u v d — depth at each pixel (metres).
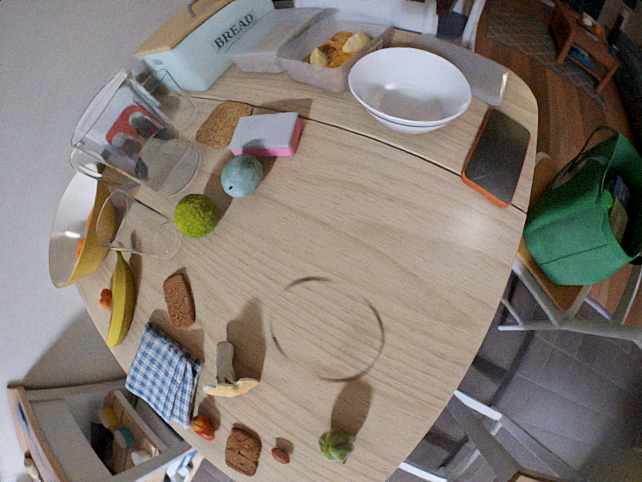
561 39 0.877
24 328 0.305
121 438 0.545
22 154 0.219
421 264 0.248
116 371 0.701
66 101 0.267
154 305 0.309
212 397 0.261
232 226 0.305
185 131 0.377
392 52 0.257
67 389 0.447
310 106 0.325
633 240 0.207
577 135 0.871
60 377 0.436
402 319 0.240
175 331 0.292
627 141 0.196
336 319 0.254
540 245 0.402
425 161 0.272
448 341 0.224
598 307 0.681
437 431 0.780
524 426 0.670
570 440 0.540
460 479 0.677
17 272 0.277
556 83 0.963
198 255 0.308
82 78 0.272
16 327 0.277
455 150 0.267
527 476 0.161
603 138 0.805
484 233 0.239
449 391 0.211
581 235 0.264
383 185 0.276
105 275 0.351
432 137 0.277
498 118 0.253
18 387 0.250
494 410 0.641
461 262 0.239
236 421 0.248
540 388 0.699
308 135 0.313
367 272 0.258
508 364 0.777
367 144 0.292
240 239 0.299
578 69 0.923
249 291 0.281
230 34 0.344
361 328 0.247
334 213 0.280
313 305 0.263
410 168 0.273
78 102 0.297
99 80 0.315
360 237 0.268
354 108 0.309
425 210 0.259
